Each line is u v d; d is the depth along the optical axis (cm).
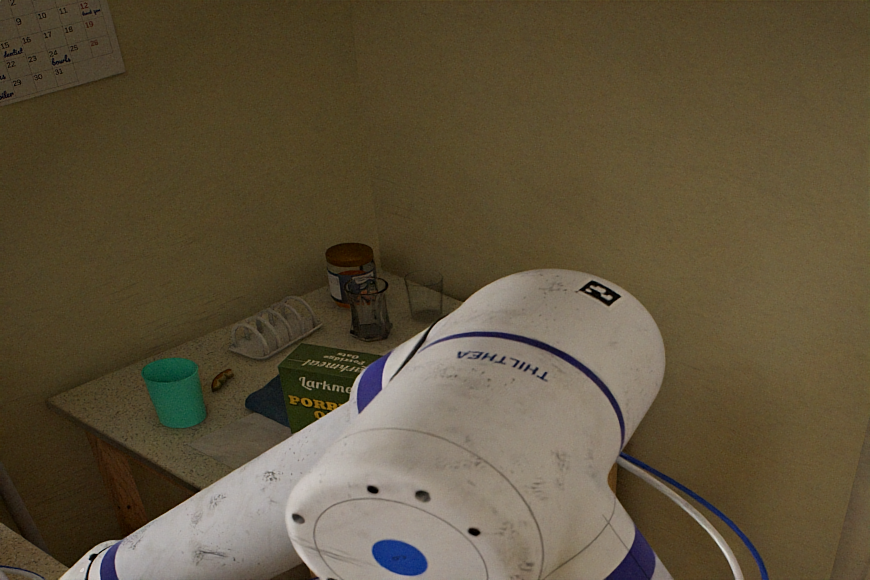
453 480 64.2
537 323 74.9
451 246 221.4
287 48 198.2
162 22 181.8
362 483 65.0
